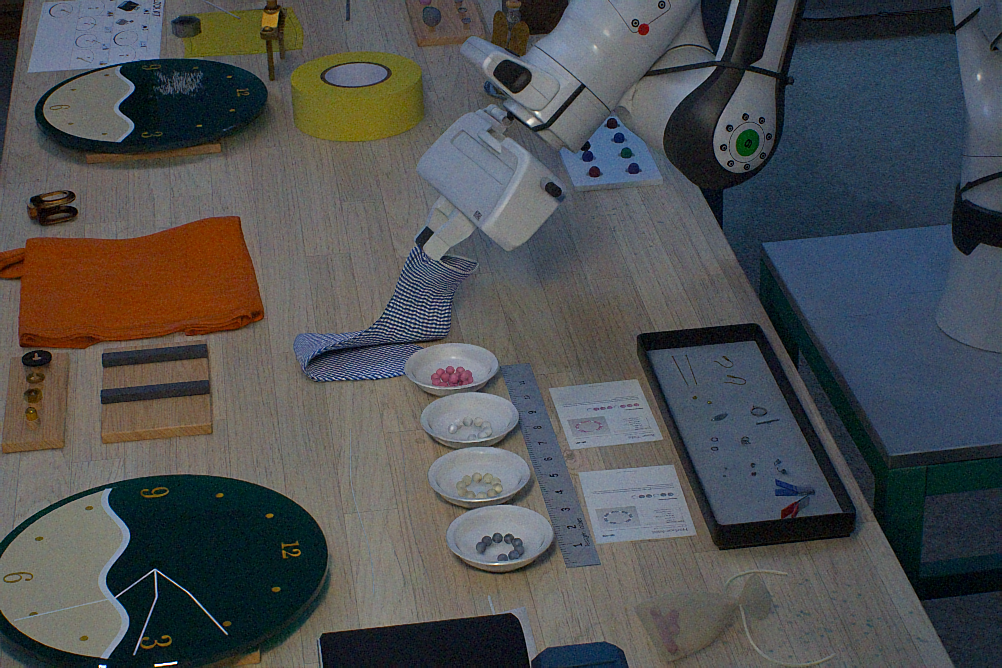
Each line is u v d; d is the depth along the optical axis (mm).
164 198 2266
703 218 2186
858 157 4185
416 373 1904
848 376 2145
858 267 2348
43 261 2113
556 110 1884
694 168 1882
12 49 4826
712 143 1862
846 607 1605
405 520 1724
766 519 1695
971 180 2142
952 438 2038
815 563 1656
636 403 1870
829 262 2361
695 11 1926
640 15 1881
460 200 1897
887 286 2308
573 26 1893
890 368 2156
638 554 1673
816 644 1567
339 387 1911
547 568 1661
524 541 1682
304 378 1927
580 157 2309
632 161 2295
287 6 2760
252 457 1814
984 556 2642
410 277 1938
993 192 2124
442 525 1716
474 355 1922
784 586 1631
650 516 1717
